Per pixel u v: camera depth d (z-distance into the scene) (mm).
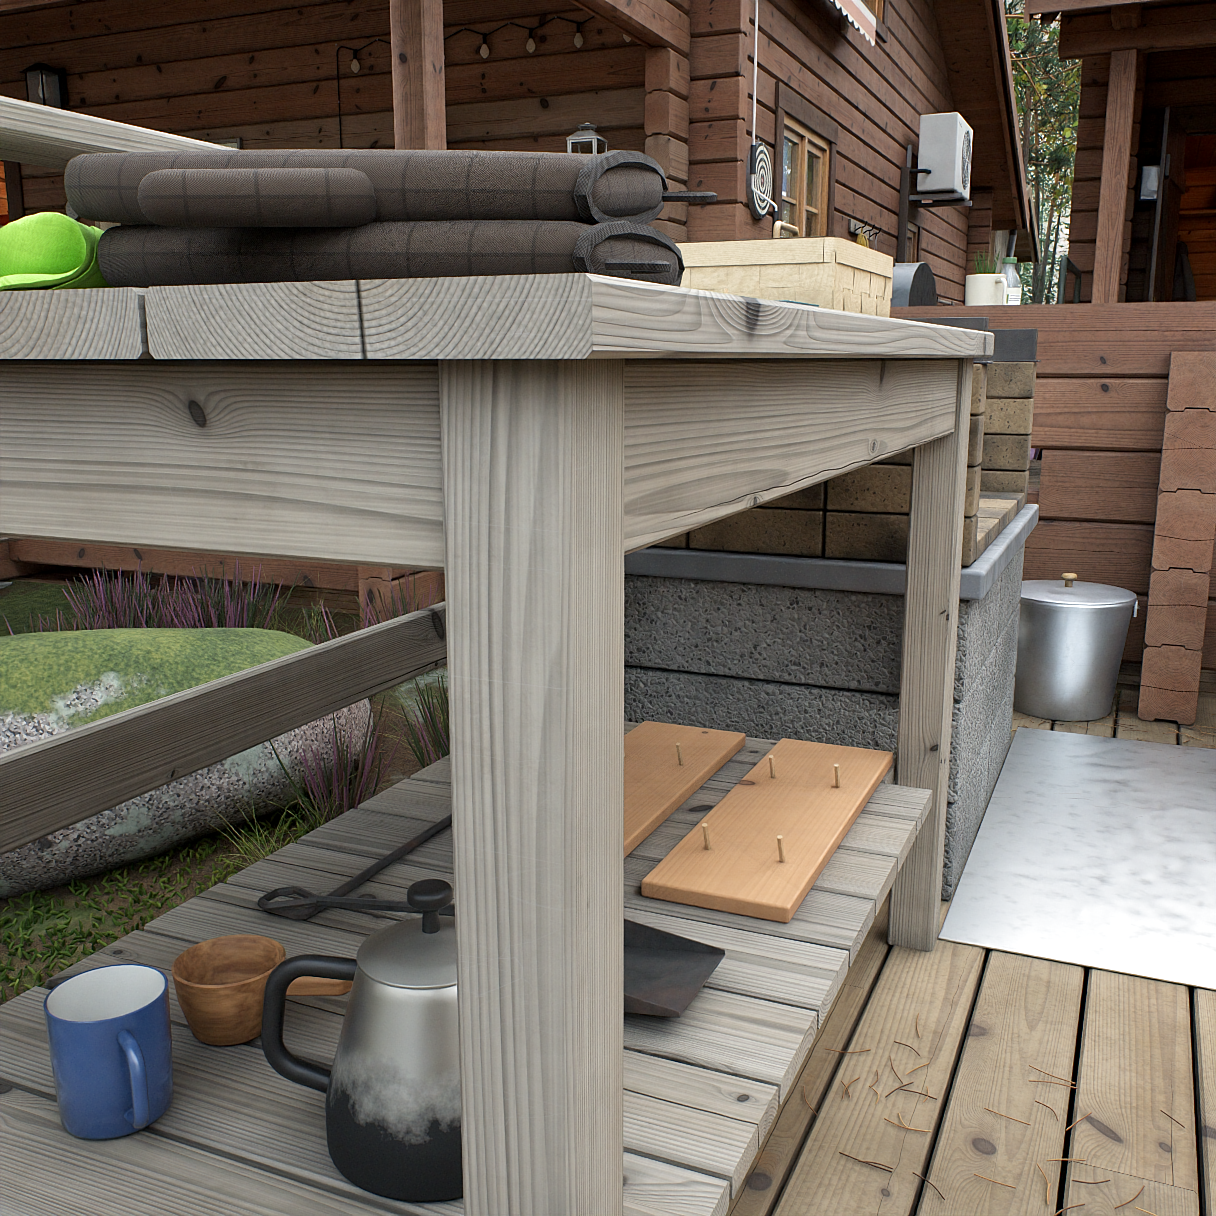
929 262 10470
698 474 641
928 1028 1418
